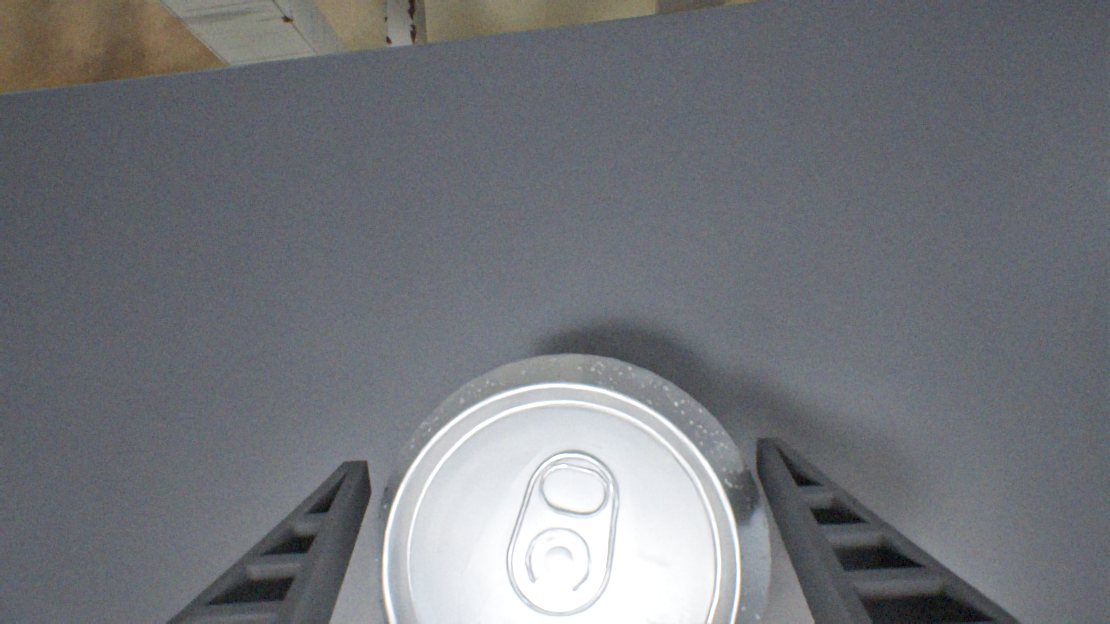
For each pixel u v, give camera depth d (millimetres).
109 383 278
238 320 277
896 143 264
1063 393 249
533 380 149
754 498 149
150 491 271
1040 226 257
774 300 261
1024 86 263
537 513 139
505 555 140
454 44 283
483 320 269
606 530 138
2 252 288
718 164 269
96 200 288
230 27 526
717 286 263
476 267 272
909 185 262
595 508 139
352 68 286
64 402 279
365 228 277
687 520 138
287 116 285
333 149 282
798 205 265
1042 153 260
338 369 271
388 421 267
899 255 259
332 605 132
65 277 285
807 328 259
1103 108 260
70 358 281
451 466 143
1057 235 256
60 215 288
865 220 262
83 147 291
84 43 1193
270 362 274
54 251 287
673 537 138
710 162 269
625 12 1123
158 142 289
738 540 135
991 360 253
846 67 269
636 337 264
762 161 268
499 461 142
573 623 137
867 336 257
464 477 142
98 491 273
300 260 278
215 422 273
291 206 281
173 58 1177
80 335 281
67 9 1203
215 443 272
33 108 295
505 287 270
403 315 272
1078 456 246
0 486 277
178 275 281
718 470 143
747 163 268
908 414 253
